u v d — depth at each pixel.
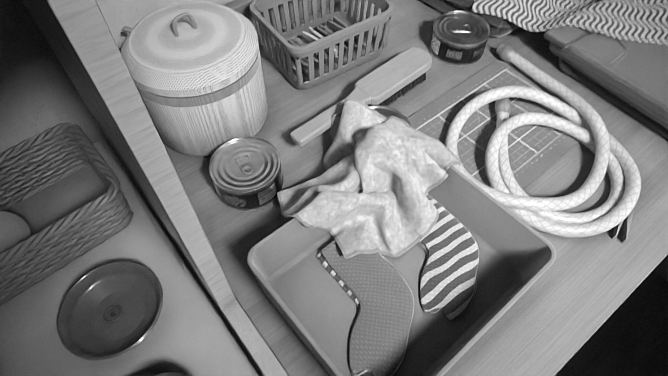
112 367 0.476
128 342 0.480
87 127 0.671
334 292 0.483
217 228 0.534
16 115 0.594
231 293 0.466
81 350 0.467
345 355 0.445
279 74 0.690
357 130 0.567
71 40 0.203
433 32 0.696
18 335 0.496
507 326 0.464
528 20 0.704
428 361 0.441
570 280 0.493
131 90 0.238
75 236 0.520
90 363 0.478
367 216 0.516
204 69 0.496
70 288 0.527
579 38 0.665
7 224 0.507
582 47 0.656
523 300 0.480
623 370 1.273
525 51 0.718
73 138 0.589
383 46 0.697
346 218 0.498
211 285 0.428
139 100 0.245
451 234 0.513
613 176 0.559
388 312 0.461
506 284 0.487
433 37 0.698
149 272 0.510
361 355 0.438
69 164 0.610
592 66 0.638
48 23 0.277
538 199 0.516
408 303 0.468
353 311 0.470
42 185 0.604
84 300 0.506
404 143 0.502
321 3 0.724
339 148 0.563
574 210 0.545
